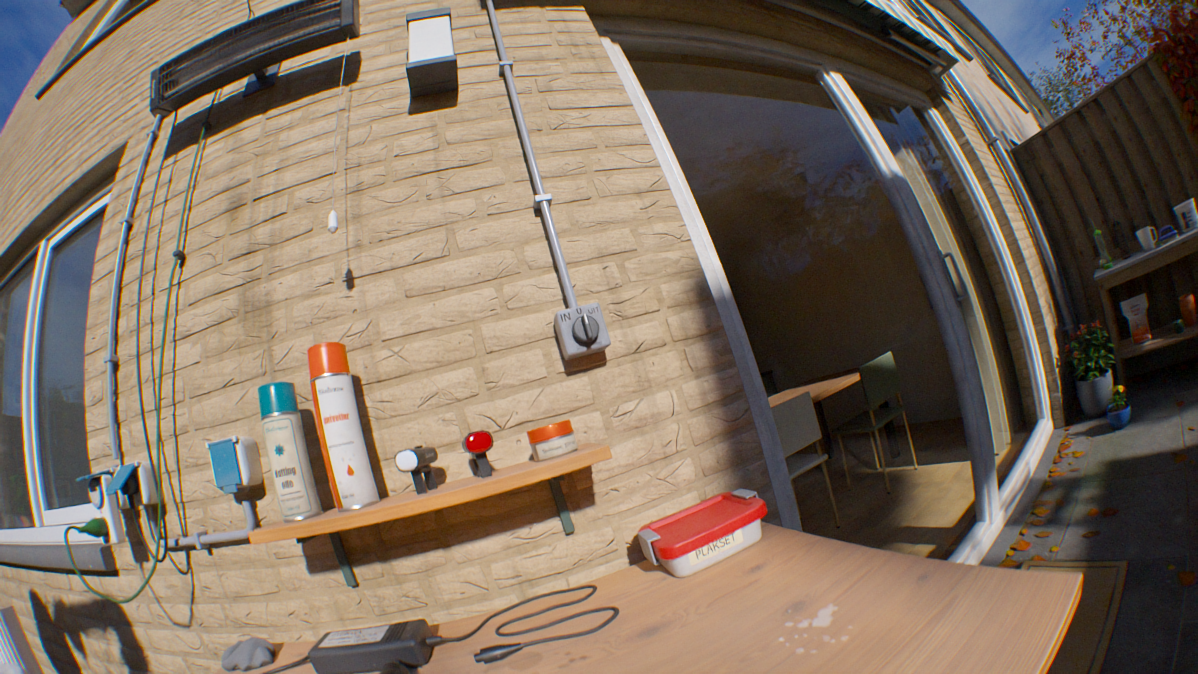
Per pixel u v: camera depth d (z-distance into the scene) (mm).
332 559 480
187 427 442
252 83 598
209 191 538
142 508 359
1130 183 781
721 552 485
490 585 539
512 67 762
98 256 401
